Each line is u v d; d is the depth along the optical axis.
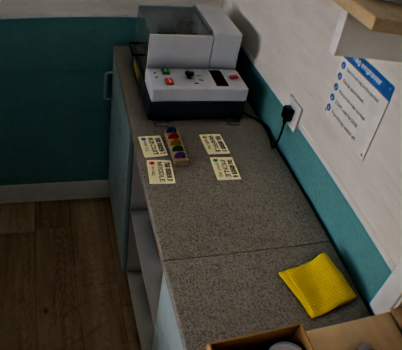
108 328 1.798
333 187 1.136
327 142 1.151
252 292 0.980
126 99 1.490
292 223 1.165
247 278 1.008
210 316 0.918
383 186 0.942
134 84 1.573
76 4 1.645
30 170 2.131
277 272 1.034
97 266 2.028
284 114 1.304
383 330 0.861
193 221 1.117
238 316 0.928
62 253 2.048
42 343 1.689
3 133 1.948
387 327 0.868
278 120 1.415
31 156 2.077
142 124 1.394
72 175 2.223
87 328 1.780
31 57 1.743
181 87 1.365
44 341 1.697
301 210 1.208
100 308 1.864
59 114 1.966
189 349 0.852
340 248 1.117
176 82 1.384
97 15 1.700
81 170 2.216
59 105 1.935
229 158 1.330
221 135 1.414
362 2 0.602
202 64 1.480
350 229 1.071
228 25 1.478
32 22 1.643
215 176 1.260
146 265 1.477
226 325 0.907
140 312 1.763
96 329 1.785
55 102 1.919
